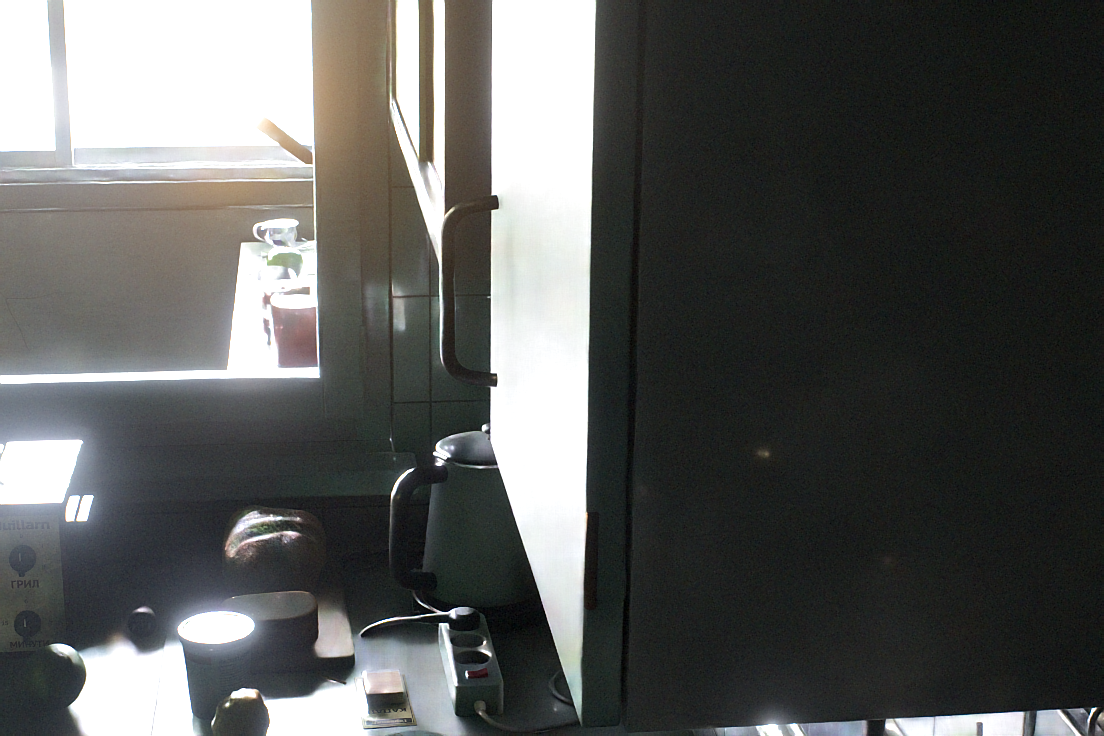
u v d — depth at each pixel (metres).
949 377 0.800
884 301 0.787
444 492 2.341
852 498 0.810
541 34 0.900
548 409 0.909
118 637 2.324
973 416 0.807
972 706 0.848
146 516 2.592
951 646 0.837
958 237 0.783
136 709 2.140
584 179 0.777
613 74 0.746
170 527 2.601
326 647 2.264
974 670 0.842
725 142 0.758
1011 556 0.829
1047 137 0.775
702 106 0.753
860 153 0.767
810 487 0.806
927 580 0.826
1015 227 0.785
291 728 2.102
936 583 0.827
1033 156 0.777
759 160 0.762
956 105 0.766
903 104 0.763
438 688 2.203
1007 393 0.806
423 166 1.997
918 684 0.841
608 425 0.788
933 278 0.786
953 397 0.803
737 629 0.821
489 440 2.371
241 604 2.282
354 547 2.616
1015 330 0.798
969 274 0.788
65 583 2.200
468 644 2.262
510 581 2.350
